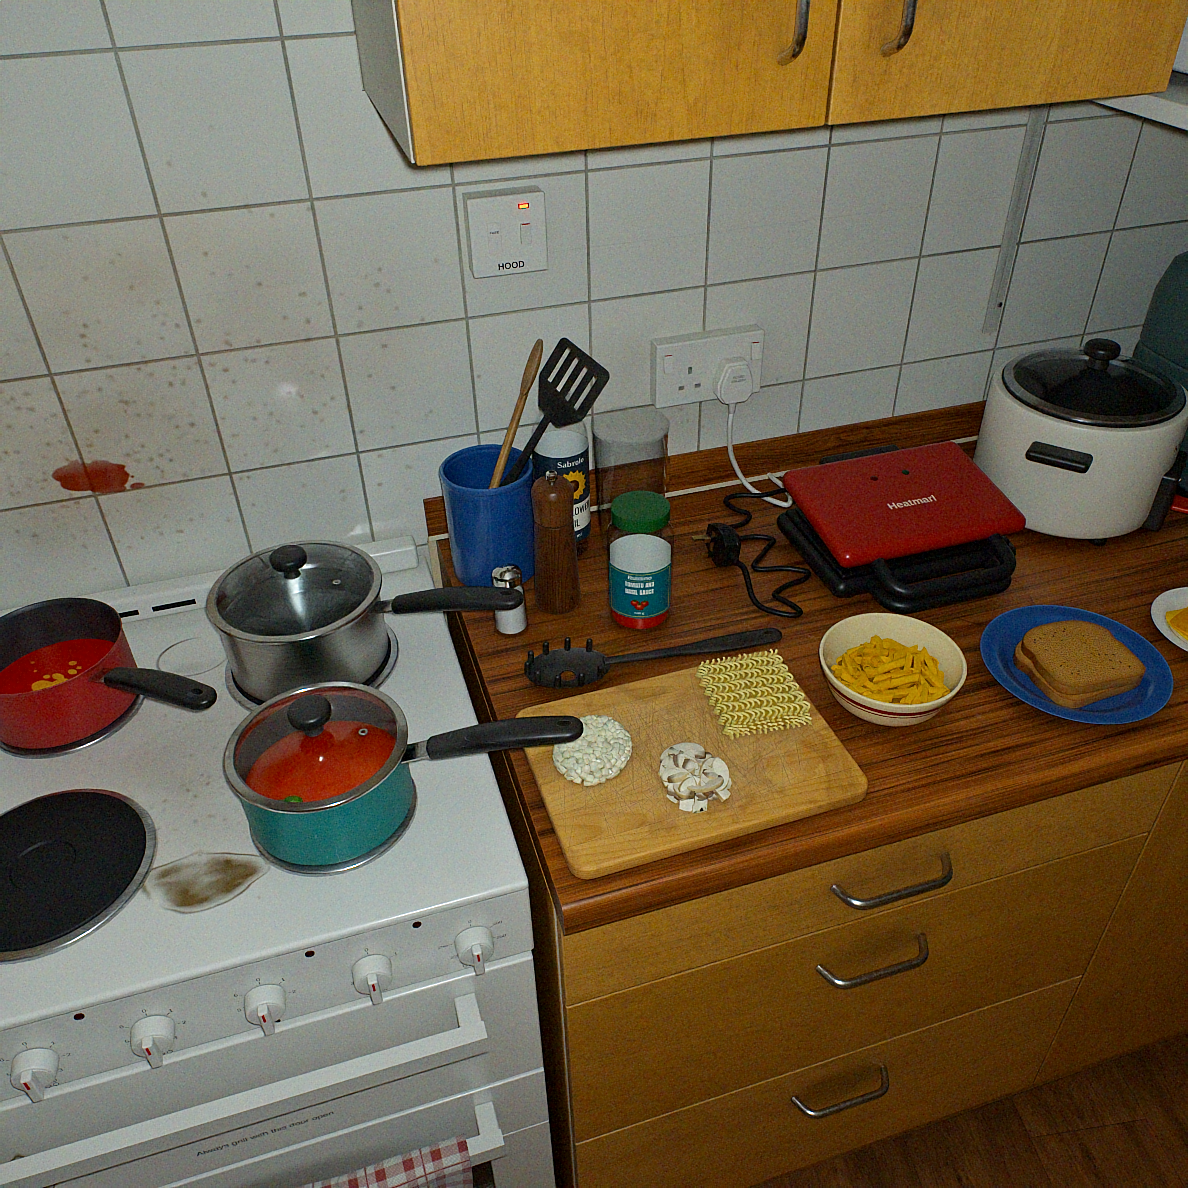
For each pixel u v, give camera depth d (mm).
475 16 741
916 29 844
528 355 1247
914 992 1230
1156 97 988
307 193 1066
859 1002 1201
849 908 1072
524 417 1294
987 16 856
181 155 1011
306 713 919
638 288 1240
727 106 833
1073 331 1486
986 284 1392
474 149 793
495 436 1297
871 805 977
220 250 1072
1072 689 1060
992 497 1248
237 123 1010
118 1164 993
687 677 1102
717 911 999
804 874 1008
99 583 1247
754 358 1307
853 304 1346
